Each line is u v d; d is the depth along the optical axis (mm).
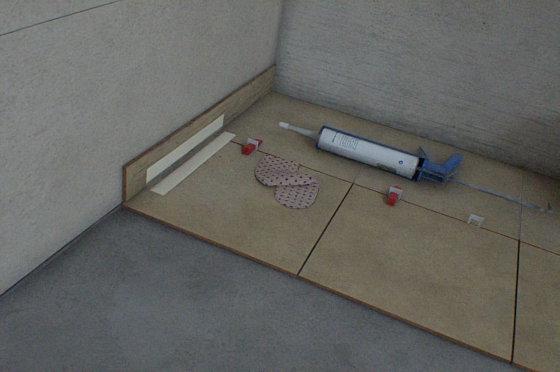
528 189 1212
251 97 1332
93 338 705
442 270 919
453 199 1124
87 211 855
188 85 1023
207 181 1040
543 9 1124
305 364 721
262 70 1366
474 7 1179
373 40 1299
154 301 774
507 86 1226
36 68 648
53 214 777
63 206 793
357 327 792
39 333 698
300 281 856
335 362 732
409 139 1337
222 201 991
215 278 832
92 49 732
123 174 910
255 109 1349
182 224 916
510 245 1014
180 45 946
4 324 701
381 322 808
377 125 1379
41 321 715
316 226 970
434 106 1314
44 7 625
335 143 1181
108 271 811
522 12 1144
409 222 1027
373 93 1359
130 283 797
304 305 813
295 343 749
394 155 1149
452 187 1166
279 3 1317
